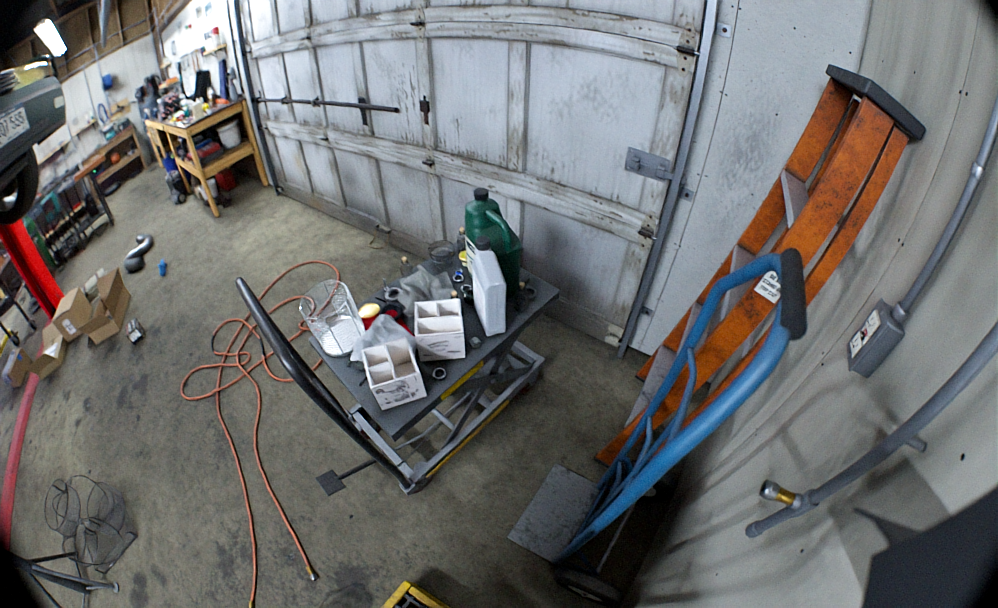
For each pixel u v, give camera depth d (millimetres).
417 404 935
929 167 293
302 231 2548
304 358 1737
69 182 2144
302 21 1605
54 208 2046
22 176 749
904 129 353
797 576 310
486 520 1237
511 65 1235
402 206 2128
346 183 2320
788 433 609
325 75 1795
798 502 356
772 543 434
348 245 2412
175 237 2589
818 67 687
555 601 1009
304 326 1890
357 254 2341
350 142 2026
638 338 1763
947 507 123
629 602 918
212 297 2033
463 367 1023
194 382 1559
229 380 1598
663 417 1061
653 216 1307
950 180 235
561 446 1462
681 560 781
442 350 1007
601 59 1064
